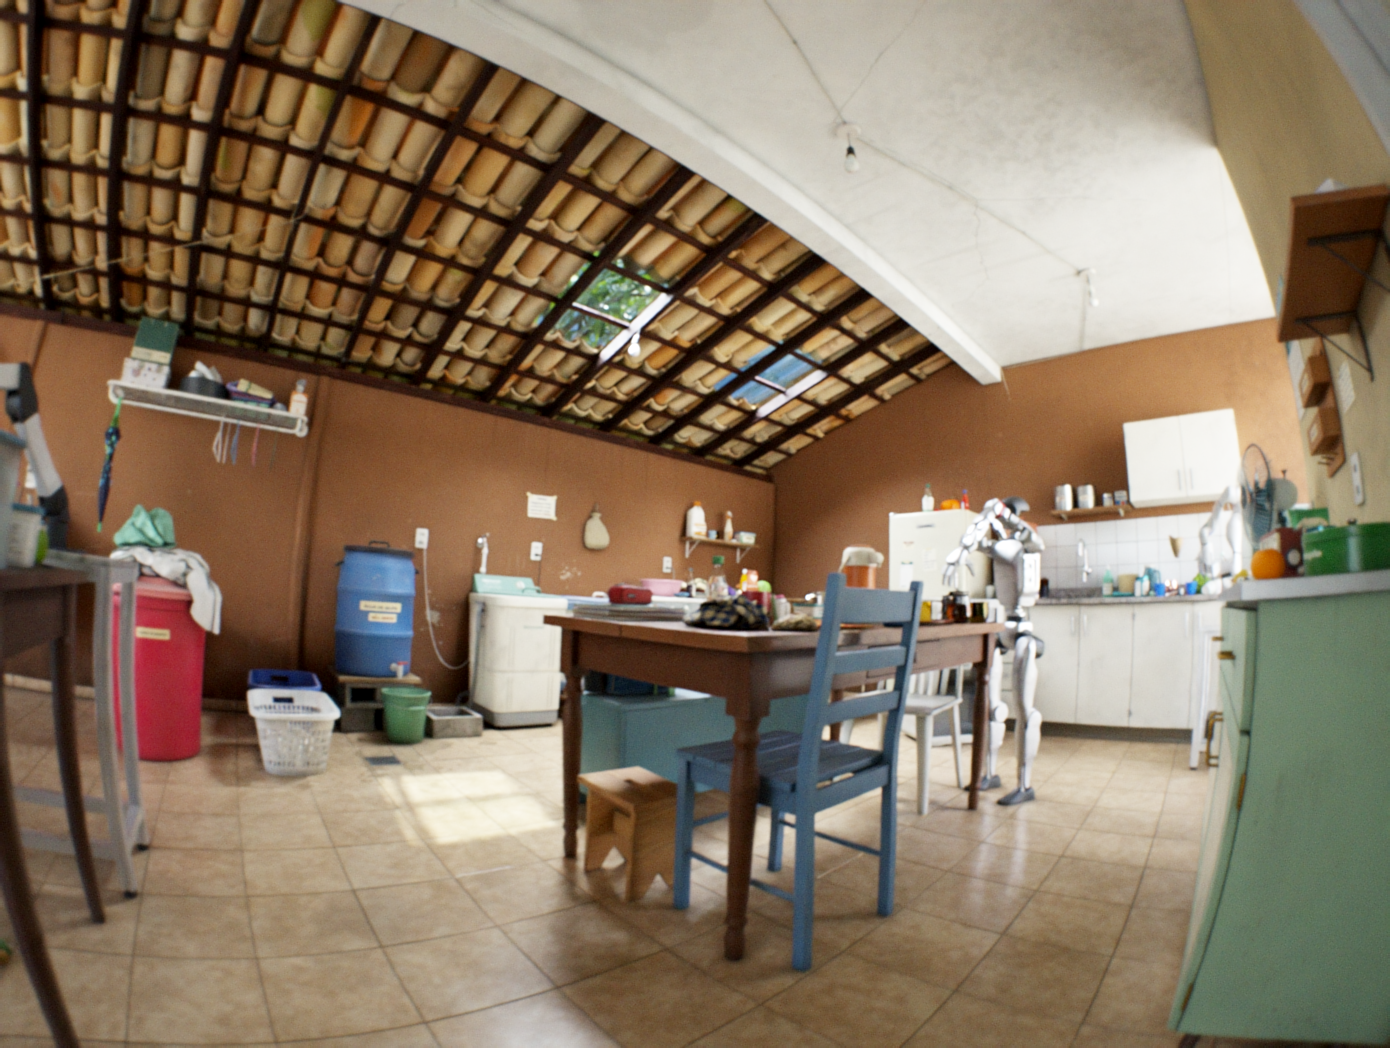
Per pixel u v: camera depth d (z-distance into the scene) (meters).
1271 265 1.355
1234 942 0.460
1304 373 1.067
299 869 1.239
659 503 4.940
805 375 4.649
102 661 0.859
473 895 1.332
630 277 3.257
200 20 1.210
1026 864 1.529
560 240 2.909
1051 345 3.835
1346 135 0.438
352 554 2.940
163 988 0.564
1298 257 0.612
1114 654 3.011
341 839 1.497
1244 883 0.482
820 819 2.093
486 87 1.917
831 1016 0.908
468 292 3.029
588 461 4.489
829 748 1.496
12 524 0.523
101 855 0.751
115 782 0.826
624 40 1.701
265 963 0.794
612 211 2.805
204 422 2.643
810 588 5.505
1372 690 0.403
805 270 3.316
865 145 2.188
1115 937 1.001
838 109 1.997
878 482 5.097
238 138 1.771
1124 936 0.992
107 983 0.481
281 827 1.461
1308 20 0.363
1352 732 0.415
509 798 2.146
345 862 1.357
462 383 4.011
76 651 1.997
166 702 1.694
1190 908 1.010
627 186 2.698
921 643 1.781
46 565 0.673
